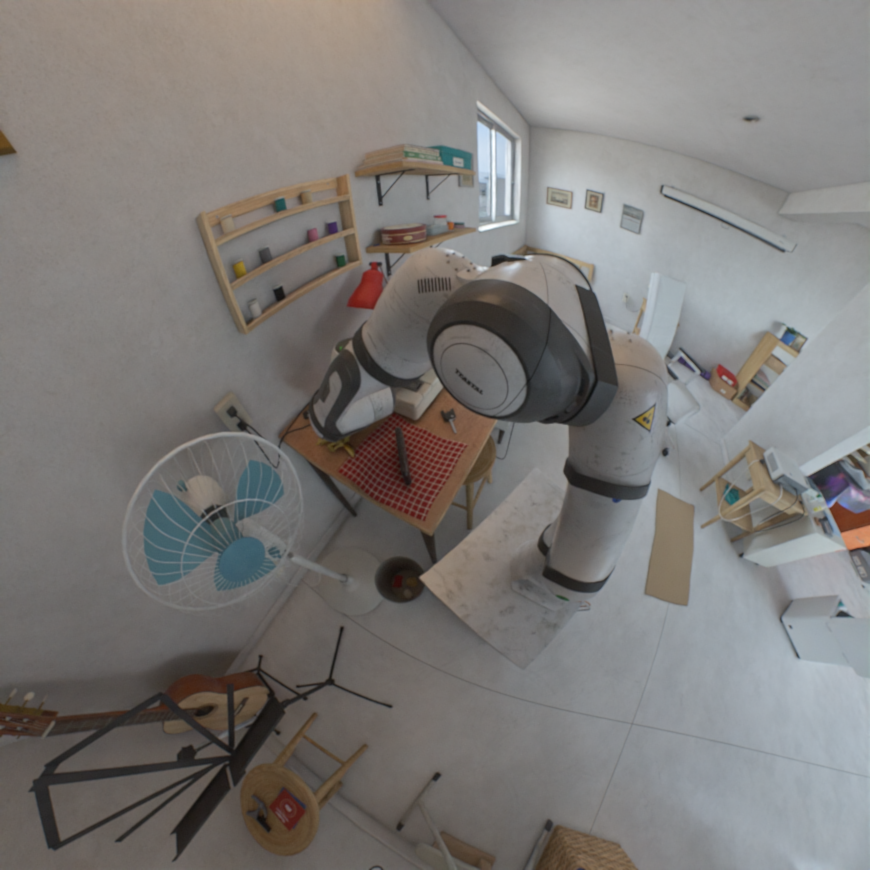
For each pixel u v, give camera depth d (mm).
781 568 587
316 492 1096
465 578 595
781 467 511
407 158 471
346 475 696
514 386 147
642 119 555
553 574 279
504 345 136
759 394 1520
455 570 610
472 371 152
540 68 418
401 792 369
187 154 161
